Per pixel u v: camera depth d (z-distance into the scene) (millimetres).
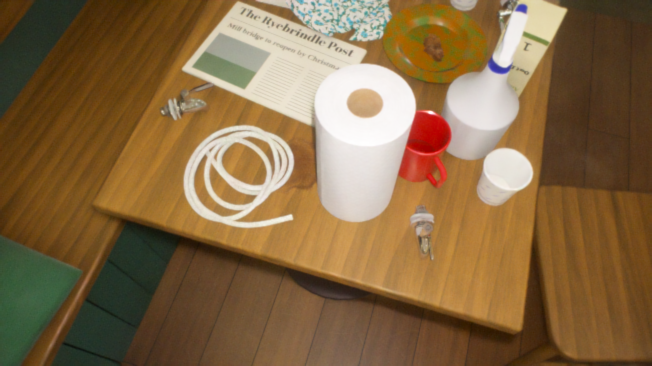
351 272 737
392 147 590
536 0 720
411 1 999
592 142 1720
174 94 887
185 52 932
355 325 1426
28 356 953
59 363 1070
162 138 843
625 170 1669
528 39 707
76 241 1063
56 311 970
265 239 760
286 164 815
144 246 1317
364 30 941
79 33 1338
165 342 1400
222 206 785
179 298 1458
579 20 1988
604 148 1709
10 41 1183
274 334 1412
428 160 737
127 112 1219
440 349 1397
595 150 1705
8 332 921
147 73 1276
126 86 1256
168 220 774
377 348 1397
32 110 1220
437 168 797
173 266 1503
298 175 812
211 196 788
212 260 1513
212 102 879
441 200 793
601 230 1083
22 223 1081
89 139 1182
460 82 758
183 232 770
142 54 1305
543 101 885
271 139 828
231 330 1417
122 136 1187
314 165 821
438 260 747
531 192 801
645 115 1774
